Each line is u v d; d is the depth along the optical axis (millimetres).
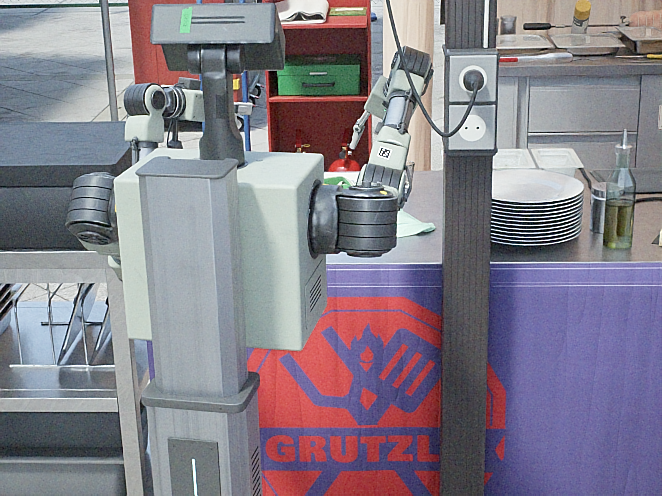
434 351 2363
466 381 2281
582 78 4279
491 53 2013
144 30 6846
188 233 1595
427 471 2458
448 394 2293
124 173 1735
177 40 1675
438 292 2317
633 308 2307
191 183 1567
